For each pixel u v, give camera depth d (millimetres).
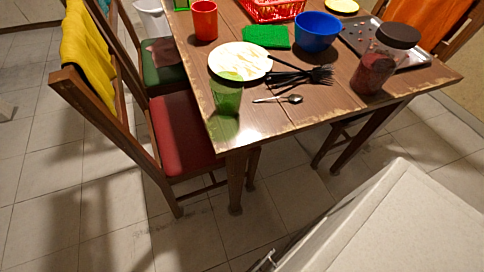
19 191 1131
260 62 618
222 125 490
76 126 1391
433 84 603
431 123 1516
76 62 383
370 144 1390
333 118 518
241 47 651
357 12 847
